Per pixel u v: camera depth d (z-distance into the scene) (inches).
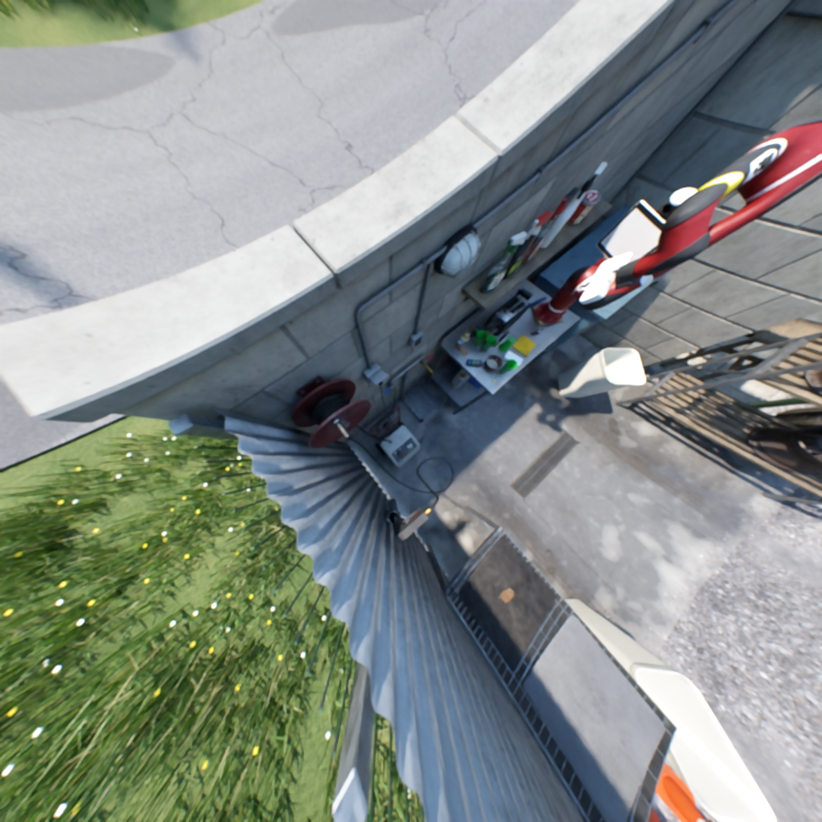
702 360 97.97
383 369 48.04
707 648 71.88
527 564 53.86
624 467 84.90
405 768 15.32
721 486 83.93
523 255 39.54
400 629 23.62
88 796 58.80
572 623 51.27
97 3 151.69
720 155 62.84
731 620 73.96
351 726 15.35
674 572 76.19
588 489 82.28
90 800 60.15
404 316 35.23
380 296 25.49
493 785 23.68
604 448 86.83
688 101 54.53
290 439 33.07
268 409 29.36
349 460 63.41
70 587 71.47
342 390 35.08
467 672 33.74
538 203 38.55
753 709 69.67
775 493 83.85
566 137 30.66
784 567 78.28
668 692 58.52
